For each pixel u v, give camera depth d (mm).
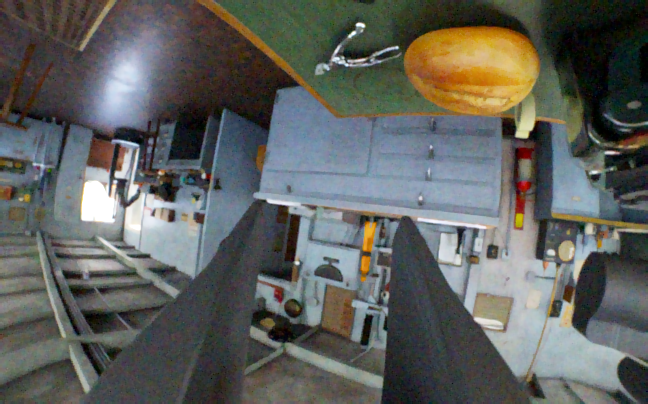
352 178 1692
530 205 1992
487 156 1322
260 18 253
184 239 4120
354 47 291
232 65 1858
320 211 1873
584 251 1675
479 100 222
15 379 933
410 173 1520
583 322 129
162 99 2635
